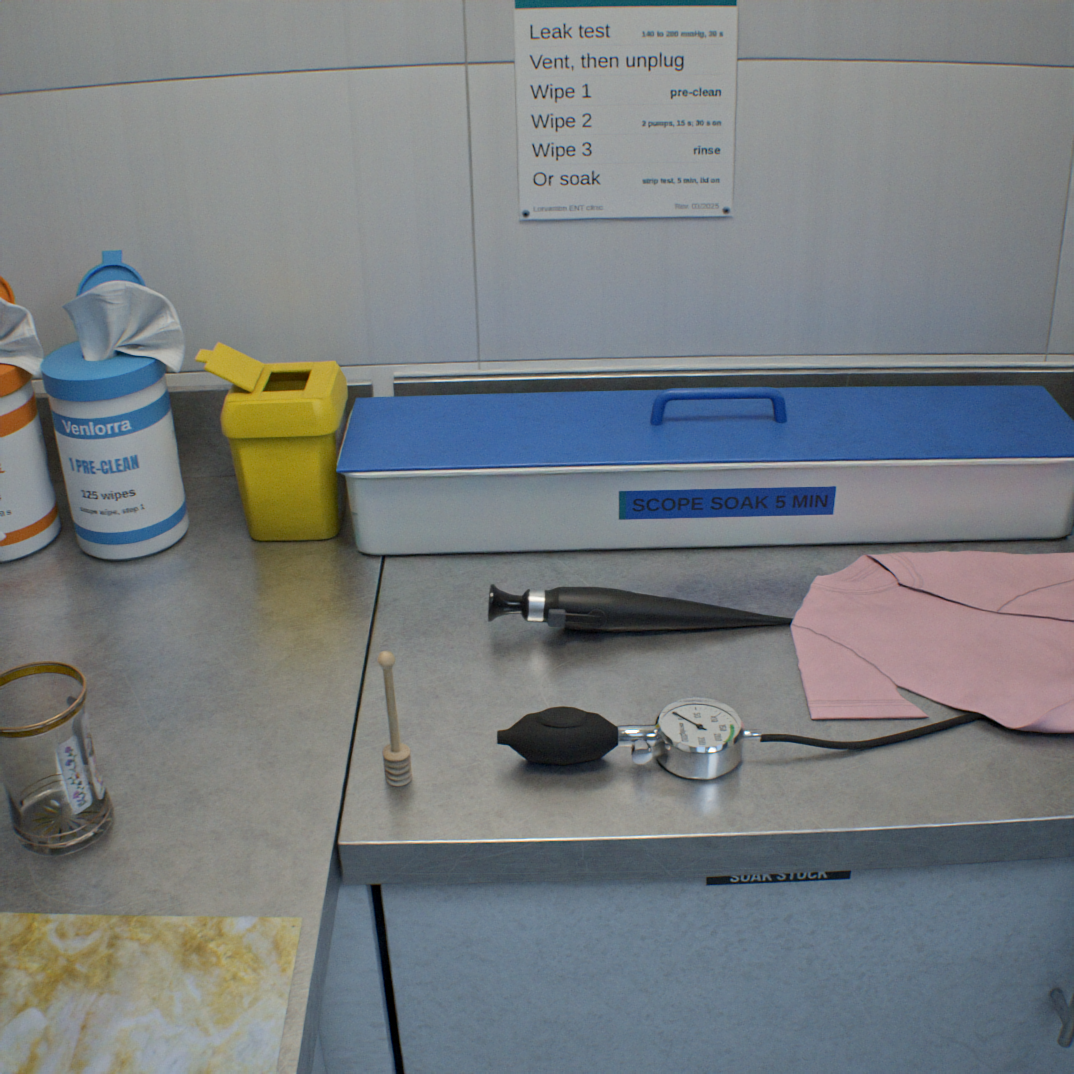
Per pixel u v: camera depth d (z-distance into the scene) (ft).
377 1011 3.351
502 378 4.439
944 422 4.087
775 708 3.360
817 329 4.396
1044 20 3.873
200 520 4.328
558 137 4.073
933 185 4.146
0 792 3.132
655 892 3.219
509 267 4.294
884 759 3.163
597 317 4.379
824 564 3.973
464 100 4.024
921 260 4.272
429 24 3.907
